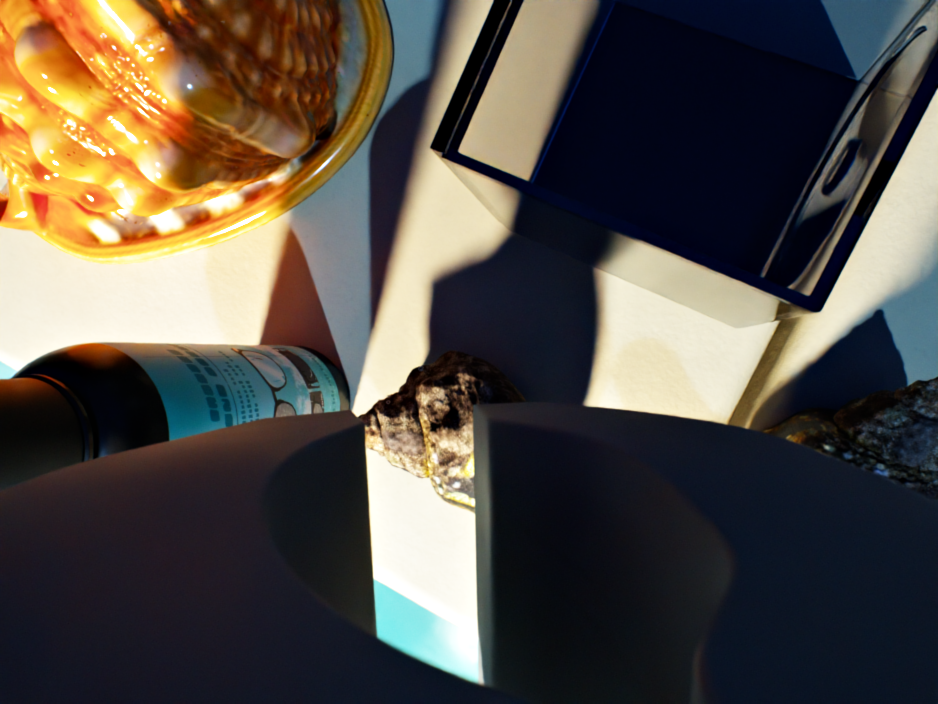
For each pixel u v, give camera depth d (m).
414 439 0.173
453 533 0.205
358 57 0.202
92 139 0.158
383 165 0.209
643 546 0.051
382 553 0.210
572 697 0.067
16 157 0.168
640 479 0.051
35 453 0.105
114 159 0.163
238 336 0.223
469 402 0.169
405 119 0.207
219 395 0.145
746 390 0.210
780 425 0.175
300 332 0.217
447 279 0.204
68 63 0.142
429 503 0.206
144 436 0.122
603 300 0.193
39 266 0.243
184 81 0.143
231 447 0.062
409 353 0.208
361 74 0.202
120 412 0.120
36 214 0.211
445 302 0.205
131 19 0.138
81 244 0.228
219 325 0.225
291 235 0.218
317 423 0.080
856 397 0.177
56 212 0.221
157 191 0.176
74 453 0.113
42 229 0.226
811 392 0.179
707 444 0.055
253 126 0.163
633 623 0.054
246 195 0.212
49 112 0.154
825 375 0.179
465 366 0.175
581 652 0.065
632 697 0.055
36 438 0.106
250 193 0.212
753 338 0.184
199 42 0.146
